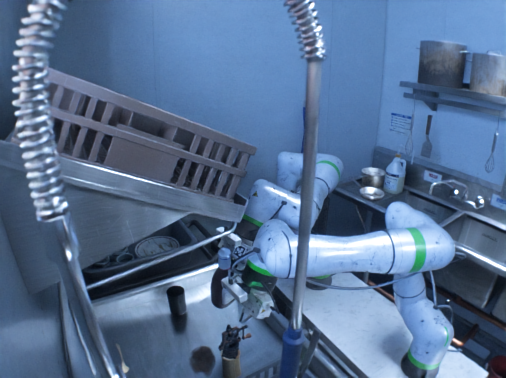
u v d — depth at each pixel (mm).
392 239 769
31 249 534
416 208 2359
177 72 1615
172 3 1475
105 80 1430
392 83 2432
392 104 2479
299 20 321
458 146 2062
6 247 479
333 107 2294
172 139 636
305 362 562
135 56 1471
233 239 956
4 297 394
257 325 1202
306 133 381
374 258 754
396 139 2517
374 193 2365
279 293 1552
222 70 1749
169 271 1482
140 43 1462
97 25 1321
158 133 709
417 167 2342
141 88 1541
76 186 554
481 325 2041
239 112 1893
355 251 754
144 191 597
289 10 321
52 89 555
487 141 1868
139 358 1016
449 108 2063
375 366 1082
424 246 765
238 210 734
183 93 1671
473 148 1966
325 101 2234
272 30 1832
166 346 1081
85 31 1300
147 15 1432
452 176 2098
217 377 967
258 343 1115
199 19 1580
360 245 763
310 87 360
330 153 2421
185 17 1537
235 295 831
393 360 1100
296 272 455
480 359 1824
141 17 1420
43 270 557
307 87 364
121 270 1307
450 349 1114
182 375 965
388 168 2356
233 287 849
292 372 521
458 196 2022
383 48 2404
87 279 1379
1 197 478
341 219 2752
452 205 2116
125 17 1378
